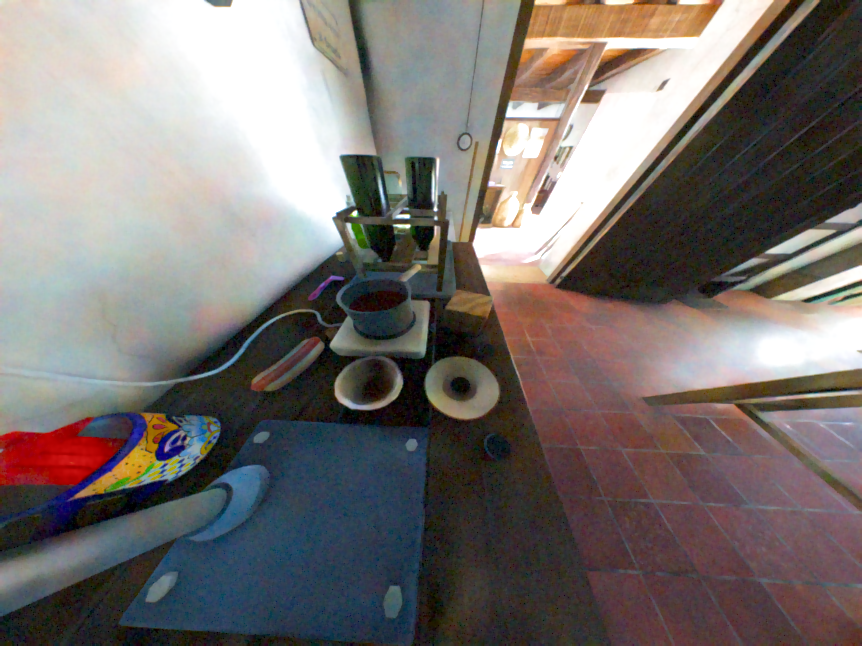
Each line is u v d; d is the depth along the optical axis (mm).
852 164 863
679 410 990
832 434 913
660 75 2941
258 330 383
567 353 1274
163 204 275
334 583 153
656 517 686
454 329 399
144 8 246
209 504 155
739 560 614
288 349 353
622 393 1058
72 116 204
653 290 1651
